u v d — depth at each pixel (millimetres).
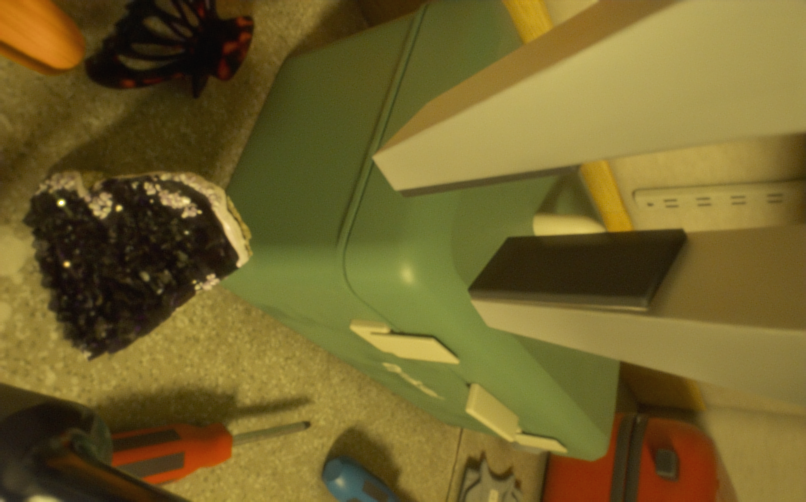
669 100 51
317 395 455
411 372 431
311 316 371
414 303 281
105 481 95
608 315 78
